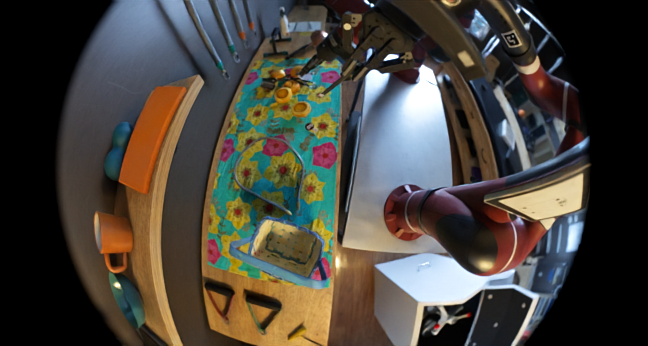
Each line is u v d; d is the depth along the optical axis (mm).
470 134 1473
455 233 200
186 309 266
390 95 659
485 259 136
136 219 132
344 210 1090
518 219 153
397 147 580
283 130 580
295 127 584
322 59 427
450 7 59
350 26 154
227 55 511
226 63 524
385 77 697
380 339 929
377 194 526
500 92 1574
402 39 149
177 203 362
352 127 1343
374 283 1154
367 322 1017
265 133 575
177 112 189
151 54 167
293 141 567
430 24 65
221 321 345
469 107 1203
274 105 614
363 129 598
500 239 132
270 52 734
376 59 190
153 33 136
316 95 633
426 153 578
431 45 368
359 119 1257
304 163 544
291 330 363
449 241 207
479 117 1070
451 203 249
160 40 172
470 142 1398
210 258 430
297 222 487
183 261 342
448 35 65
